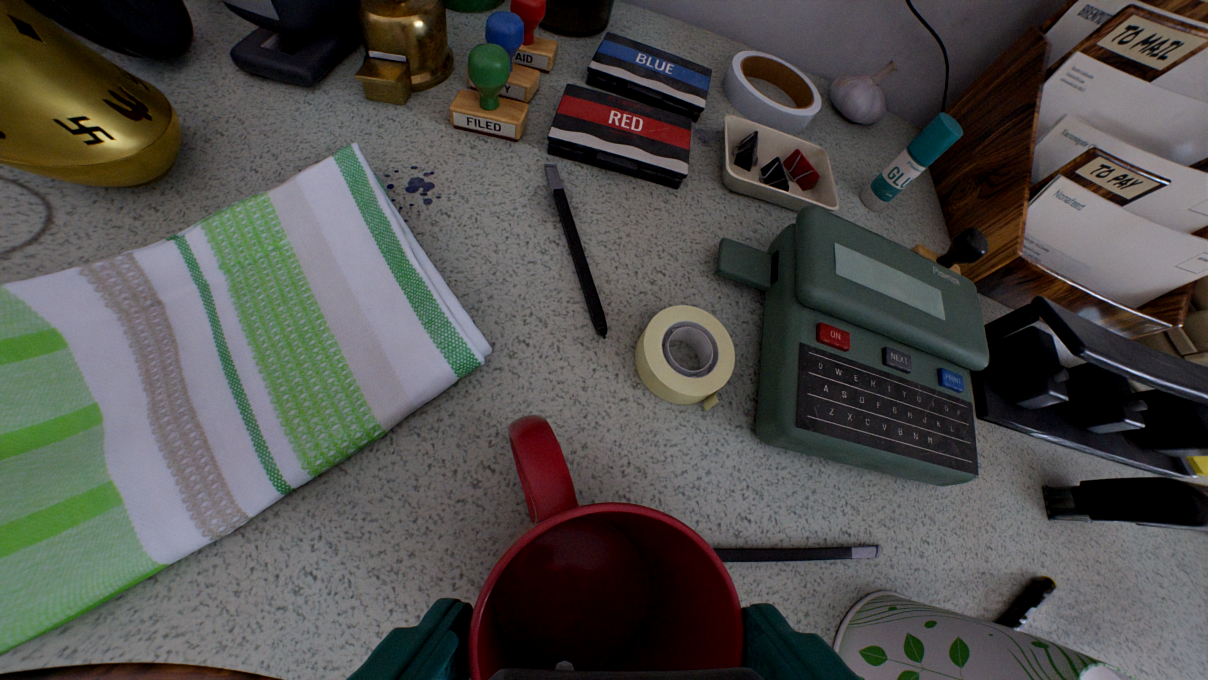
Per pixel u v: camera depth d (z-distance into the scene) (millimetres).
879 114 389
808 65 441
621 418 234
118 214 201
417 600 177
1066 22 302
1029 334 294
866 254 249
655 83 324
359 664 160
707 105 358
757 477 241
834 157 378
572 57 342
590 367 241
